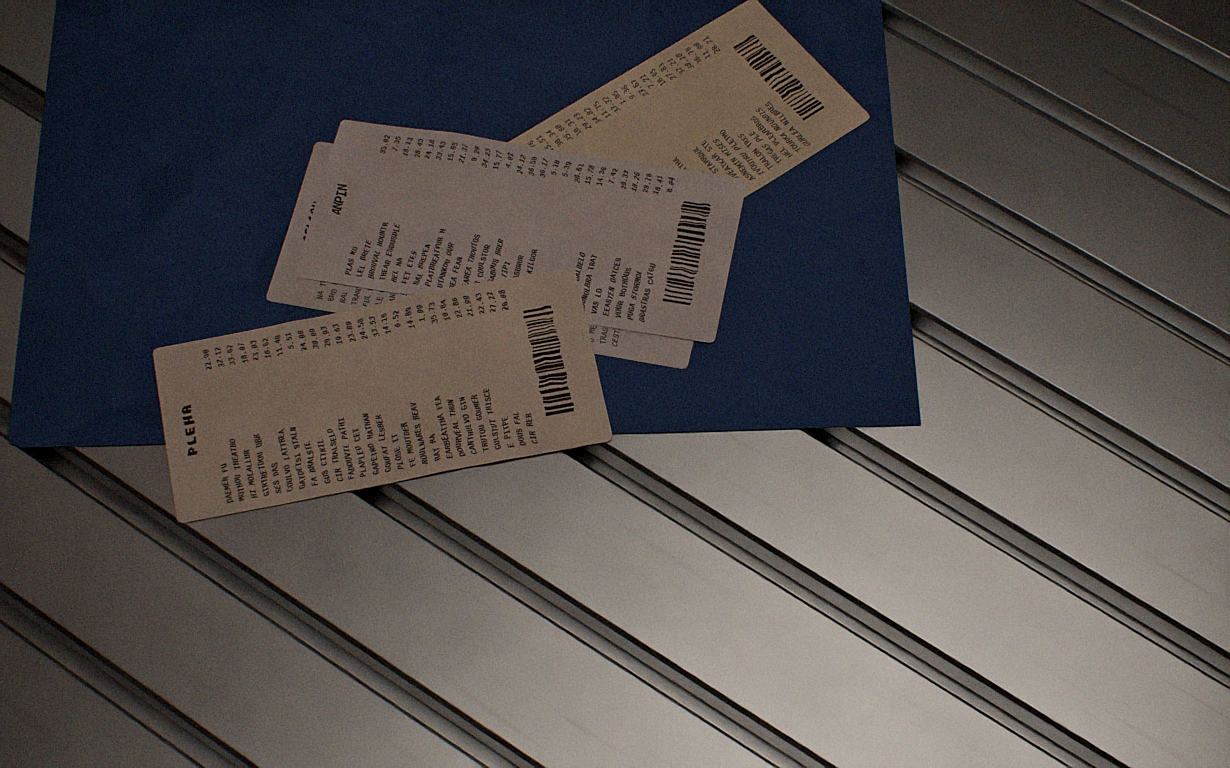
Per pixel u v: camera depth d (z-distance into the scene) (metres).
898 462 0.852
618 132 0.915
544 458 0.852
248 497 0.846
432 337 0.873
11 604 0.842
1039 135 0.913
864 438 0.855
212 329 0.878
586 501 0.844
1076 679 0.810
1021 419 0.856
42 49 0.940
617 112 0.919
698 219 0.895
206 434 0.857
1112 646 0.815
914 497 0.844
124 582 0.832
